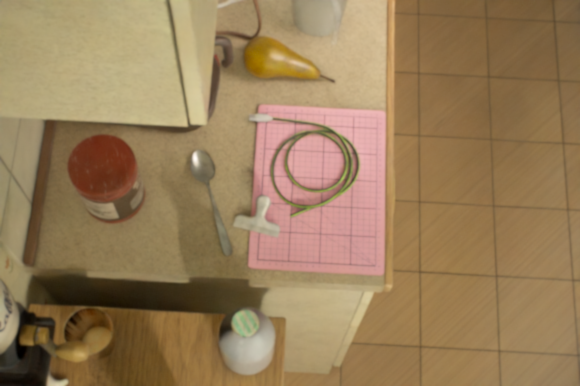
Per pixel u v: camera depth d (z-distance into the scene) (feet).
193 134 5.072
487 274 7.864
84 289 5.285
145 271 4.773
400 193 8.133
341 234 4.853
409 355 7.592
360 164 5.007
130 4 2.396
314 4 5.402
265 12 5.376
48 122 5.007
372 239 4.846
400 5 8.870
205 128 5.087
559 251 7.952
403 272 7.859
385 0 5.420
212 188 4.953
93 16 2.462
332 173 4.984
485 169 8.233
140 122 3.085
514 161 8.267
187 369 4.715
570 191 8.166
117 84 2.831
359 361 7.568
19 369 3.581
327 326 5.864
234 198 4.933
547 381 7.528
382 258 4.807
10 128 4.391
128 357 4.734
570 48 8.718
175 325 4.801
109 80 2.808
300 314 5.590
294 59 5.059
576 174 8.229
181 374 4.705
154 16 2.446
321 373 7.519
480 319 7.715
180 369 4.715
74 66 2.735
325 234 4.852
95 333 4.767
